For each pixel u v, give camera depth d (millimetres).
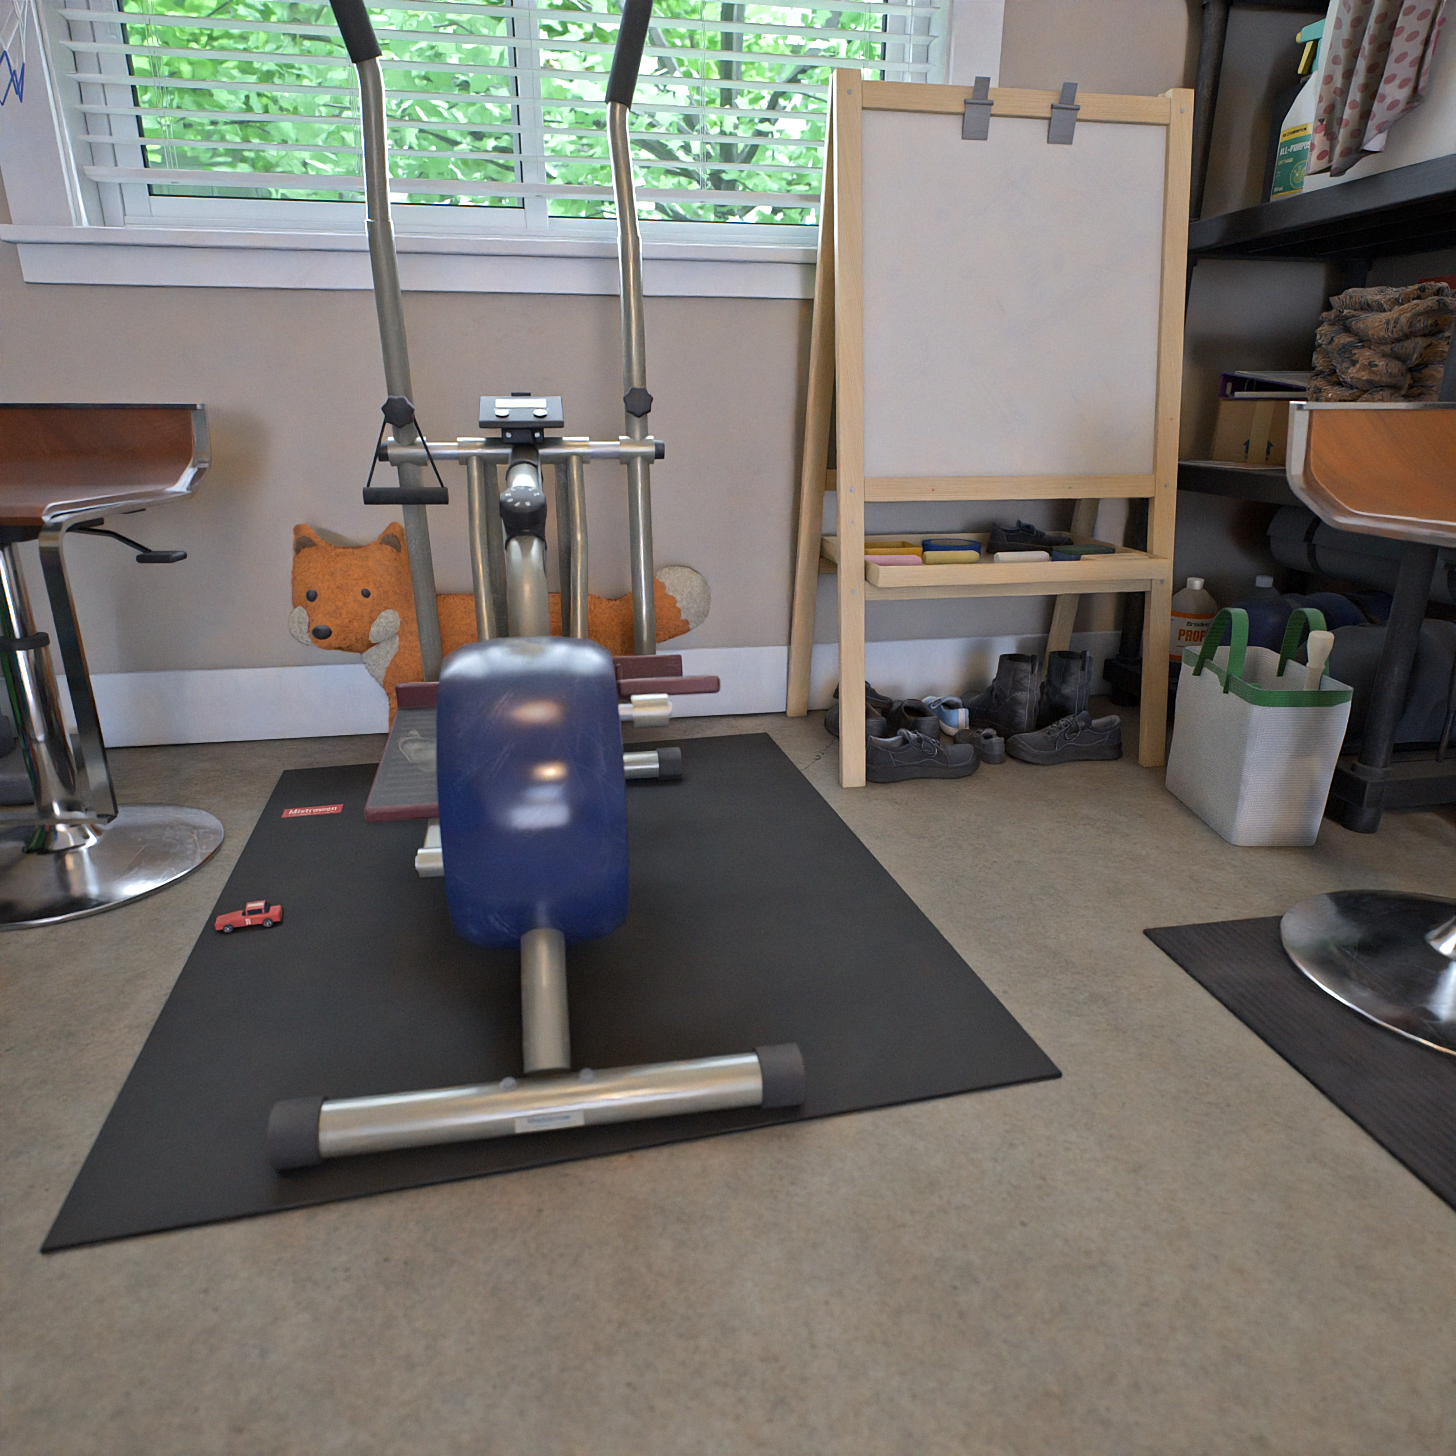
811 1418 654
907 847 1484
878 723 1812
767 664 2067
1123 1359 695
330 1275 760
